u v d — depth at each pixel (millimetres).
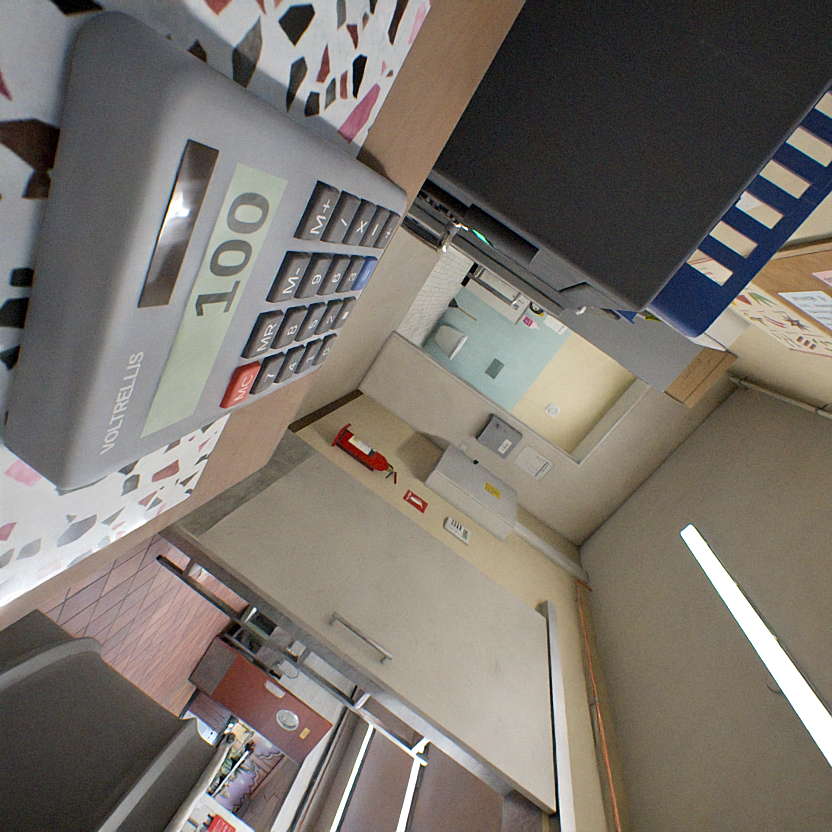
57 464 97
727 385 3285
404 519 2623
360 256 180
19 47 63
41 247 80
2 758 505
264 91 105
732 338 1774
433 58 164
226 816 5054
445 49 167
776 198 307
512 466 3854
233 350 132
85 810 510
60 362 87
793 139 663
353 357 3219
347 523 2294
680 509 2951
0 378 92
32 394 92
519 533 3430
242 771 9315
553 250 275
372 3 118
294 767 7706
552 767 1781
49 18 63
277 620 1940
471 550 2881
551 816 1646
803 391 2262
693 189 249
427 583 2268
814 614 1738
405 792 3883
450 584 2369
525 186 269
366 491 2635
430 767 3767
